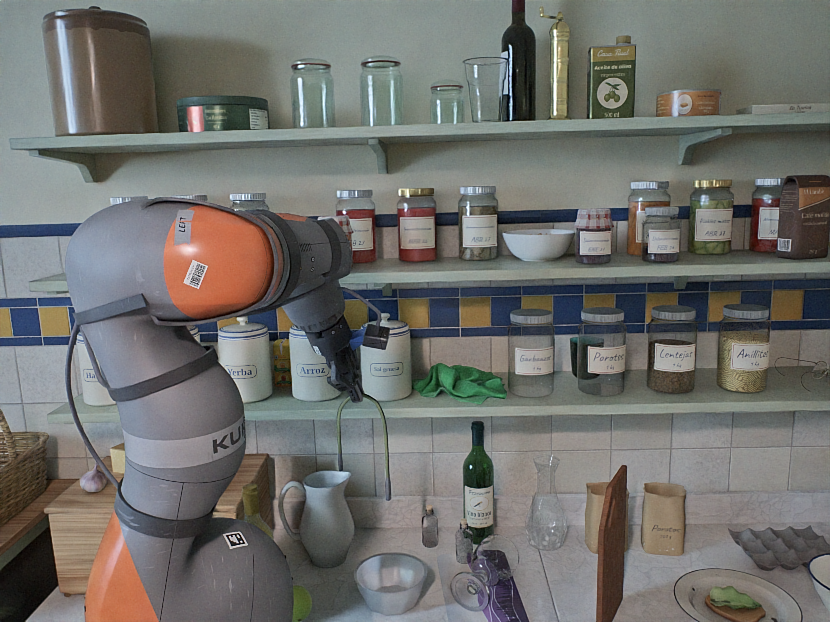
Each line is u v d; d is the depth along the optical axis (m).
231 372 1.489
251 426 1.738
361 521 1.745
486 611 1.391
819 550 1.574
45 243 1.665
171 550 0.758
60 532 1.440
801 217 1.383
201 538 0.821
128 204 0.720
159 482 0.743
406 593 1.367
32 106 1.610
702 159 1.586
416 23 1.549
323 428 1.733
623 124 1.319
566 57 1.374
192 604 0.772
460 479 1.748
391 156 1.607
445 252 1.639
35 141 1.360
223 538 0.828
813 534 1.618
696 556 1.575
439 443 1.731
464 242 1.528
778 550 1.573
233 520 0.878
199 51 1.575
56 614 1.427
